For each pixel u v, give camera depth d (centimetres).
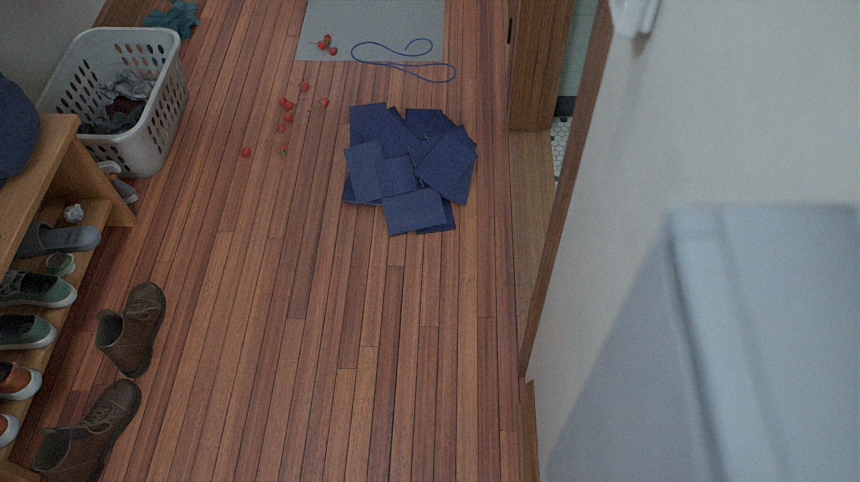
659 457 28.9
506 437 161.9
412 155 199.7
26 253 177.1
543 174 211.3
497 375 171.6
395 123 207.2
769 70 37.6
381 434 163.1
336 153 219.5
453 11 263.8
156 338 180.2
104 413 160.3
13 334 162.9
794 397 23.8
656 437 29.3
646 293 31.2
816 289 26.4
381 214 203.8
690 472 25.0
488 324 180.4
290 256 195.3
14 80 193.7
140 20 263.4
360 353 176.2
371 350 176.6
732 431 23.1
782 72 36.1
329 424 165.2
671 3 55.5
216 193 210.4
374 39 254.3
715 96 45.5
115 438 162.7
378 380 171.5
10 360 161.3
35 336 158.7
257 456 160.6
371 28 258.4
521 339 177.2
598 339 82.2
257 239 199.2
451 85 238.0
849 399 23.7
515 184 209.3
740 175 41.2
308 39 255.2
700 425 24.4
